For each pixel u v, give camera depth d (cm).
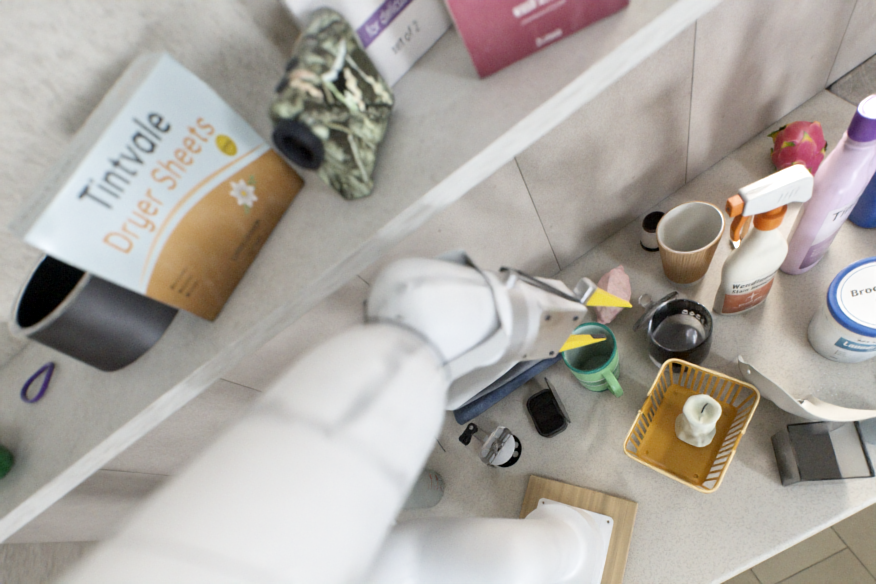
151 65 24.5
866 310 45.5
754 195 39.8
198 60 32.8
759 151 68.6
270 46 34.0
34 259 38.5
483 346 25.0
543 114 26.6
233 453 12.5
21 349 44.5
